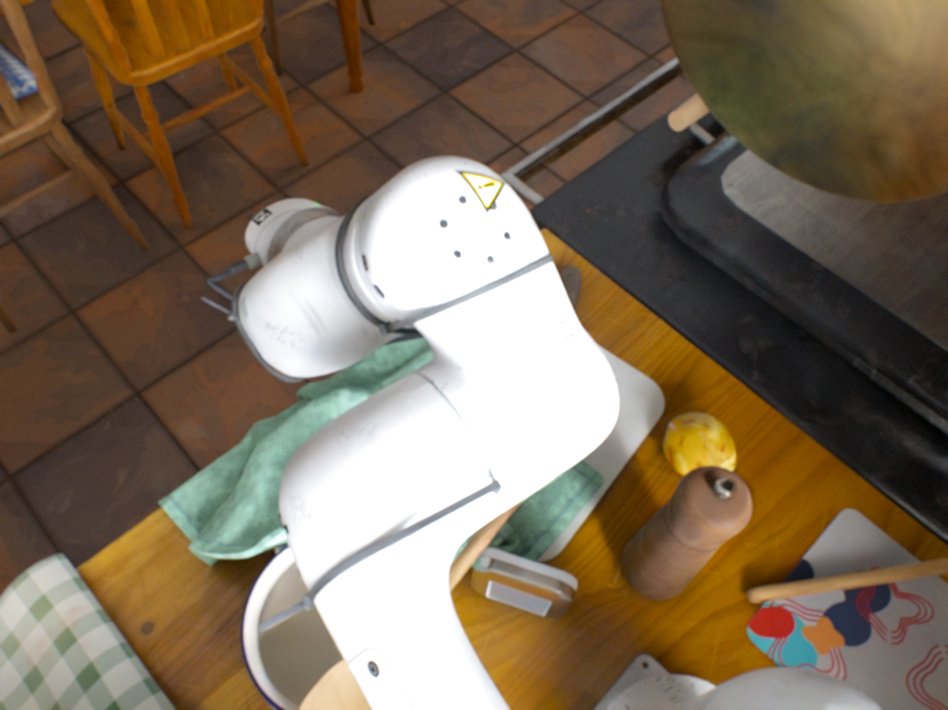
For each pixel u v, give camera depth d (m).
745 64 0.317
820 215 0.736
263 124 2.156
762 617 0.582
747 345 0.717
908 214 0.740
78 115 2.155
